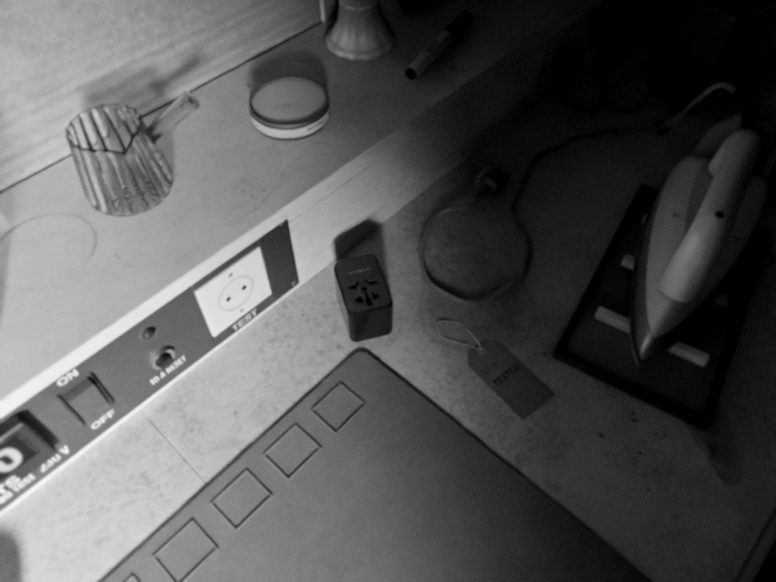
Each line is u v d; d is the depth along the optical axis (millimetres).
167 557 515
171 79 651
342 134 631
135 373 557
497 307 673
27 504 543
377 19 698
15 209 565
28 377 461
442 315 666
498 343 645
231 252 548
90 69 580
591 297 672
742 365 631
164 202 571
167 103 664
